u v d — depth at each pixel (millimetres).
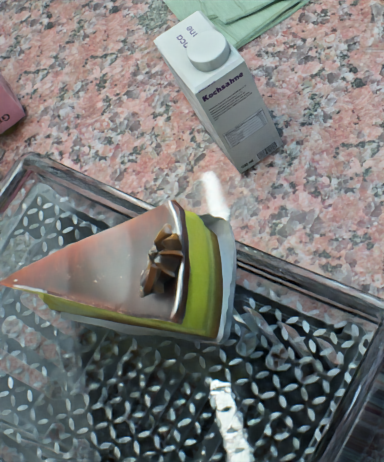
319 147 675
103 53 801
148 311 379
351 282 592
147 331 438
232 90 599
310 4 781
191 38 609
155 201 675
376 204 630
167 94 748
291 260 614
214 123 611
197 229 415
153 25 810
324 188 649
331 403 393
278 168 670
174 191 677
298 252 617
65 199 511
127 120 738
